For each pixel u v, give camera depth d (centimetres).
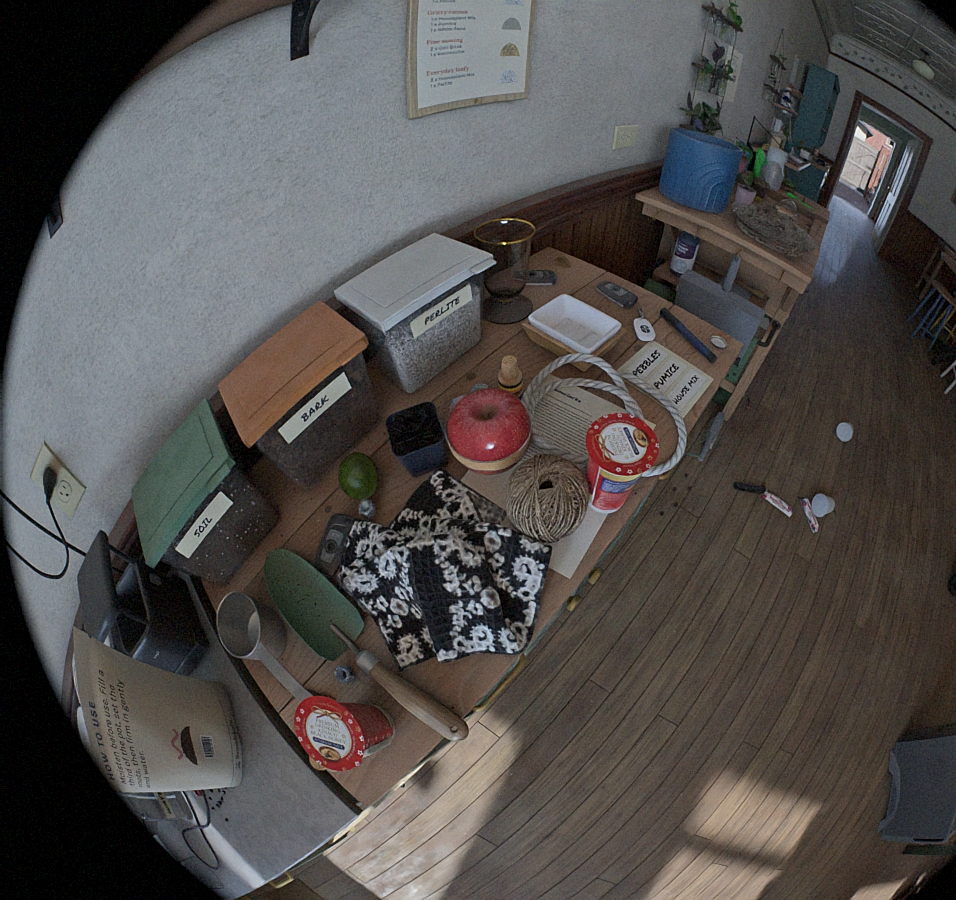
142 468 26.8
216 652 28.4
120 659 10.2
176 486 24.8
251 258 31.1
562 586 40.3
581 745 89.5
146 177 10.3
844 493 142.8
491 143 50.3
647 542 127.3
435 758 82.4
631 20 42.8
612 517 45.1
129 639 16.7
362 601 34.9
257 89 15.2
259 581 35.4
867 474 149.5
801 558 125.8
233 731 22.1
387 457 46.9
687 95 79.7
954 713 73.6
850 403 174.7
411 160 41.6
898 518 136.9
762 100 125.2
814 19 89.6
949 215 221.5
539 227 72.7
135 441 24.7
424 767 80.0
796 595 117.7
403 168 41.6
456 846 63.7
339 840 51.3
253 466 43.8
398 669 33.3
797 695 96.6
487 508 43.7
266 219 29.6
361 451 47.0
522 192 64.8
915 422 175.3
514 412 41.6
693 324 65.8
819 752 82.2
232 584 34.2
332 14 12.9
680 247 99.0
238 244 28.2
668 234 107.3
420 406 44.3
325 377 35.5
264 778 20.6
